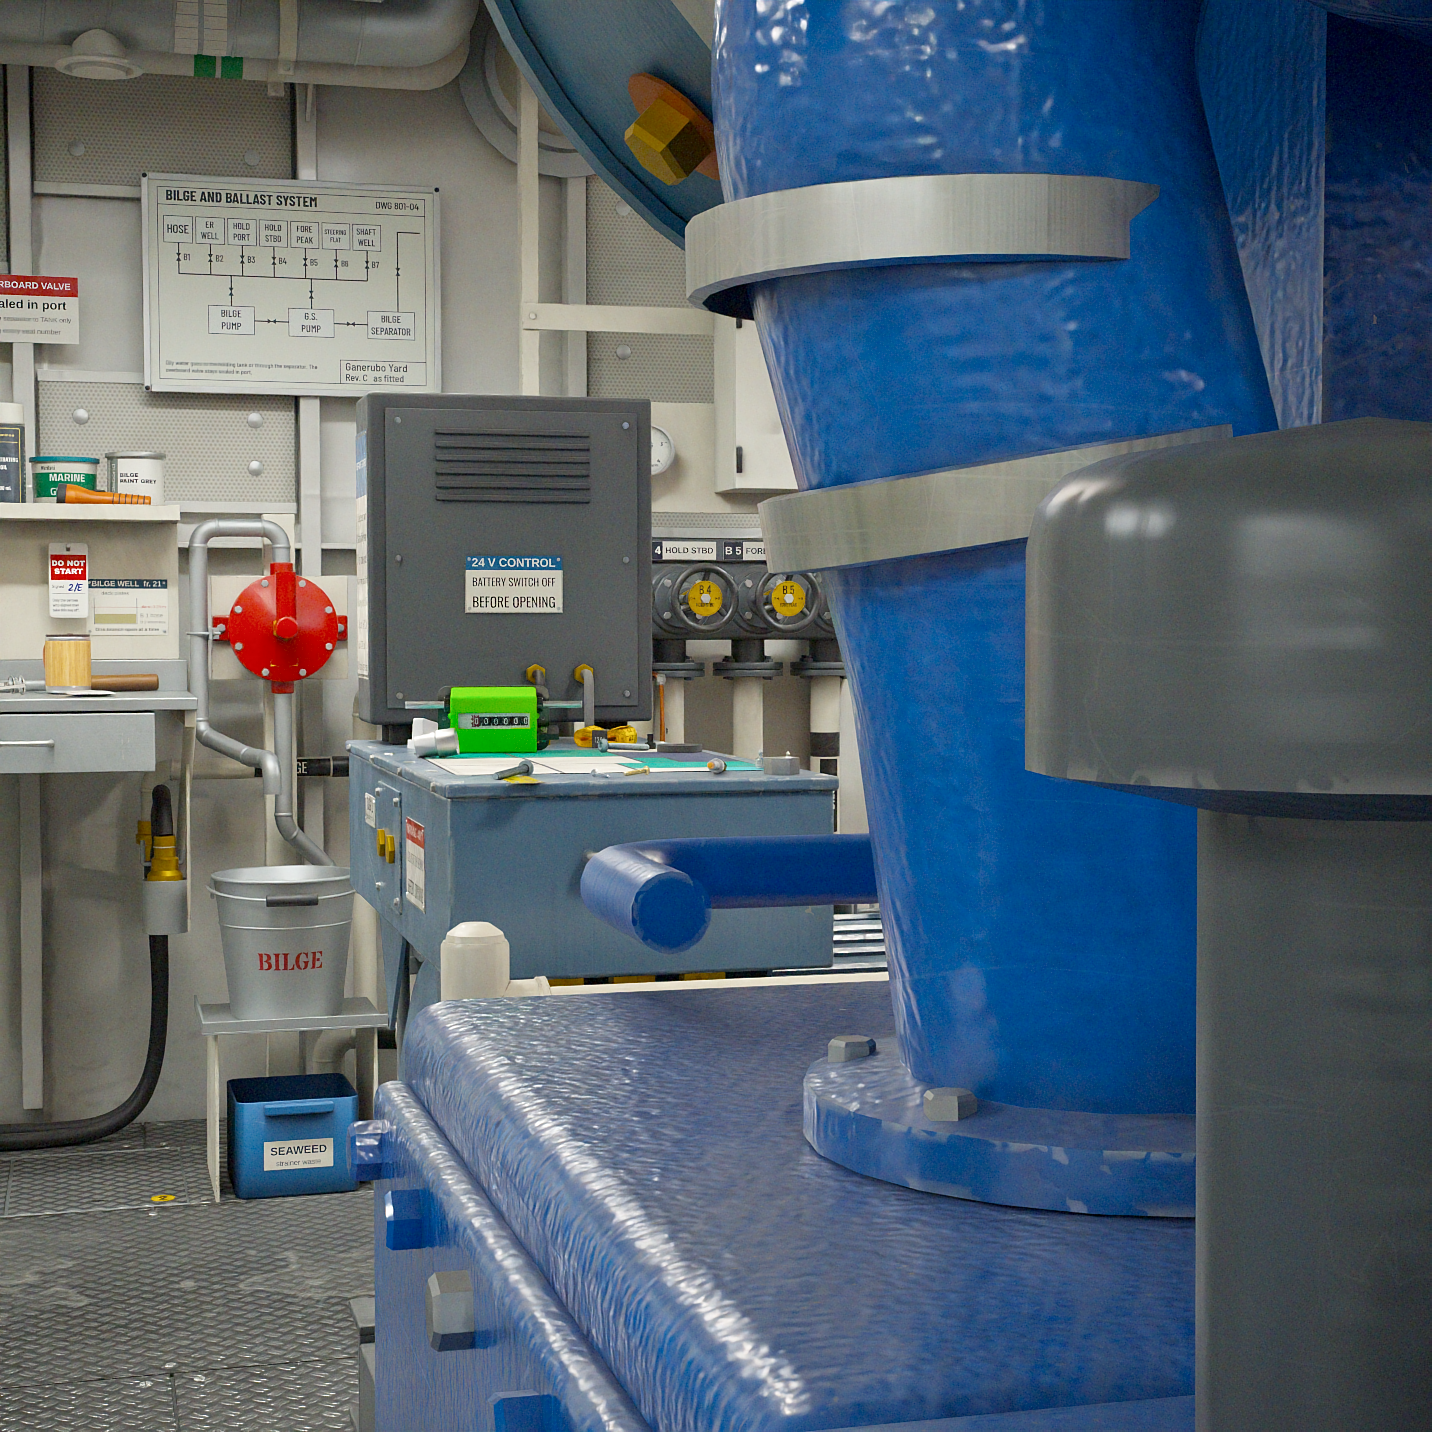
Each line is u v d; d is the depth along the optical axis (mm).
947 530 484
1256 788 273
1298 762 270
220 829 4739
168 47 4167
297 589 4408
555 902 2155
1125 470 290
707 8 747
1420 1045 290
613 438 2854
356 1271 3624
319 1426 2928
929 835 521
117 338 4650
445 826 2143
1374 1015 291
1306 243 658
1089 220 478
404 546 2792
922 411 490
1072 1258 476
